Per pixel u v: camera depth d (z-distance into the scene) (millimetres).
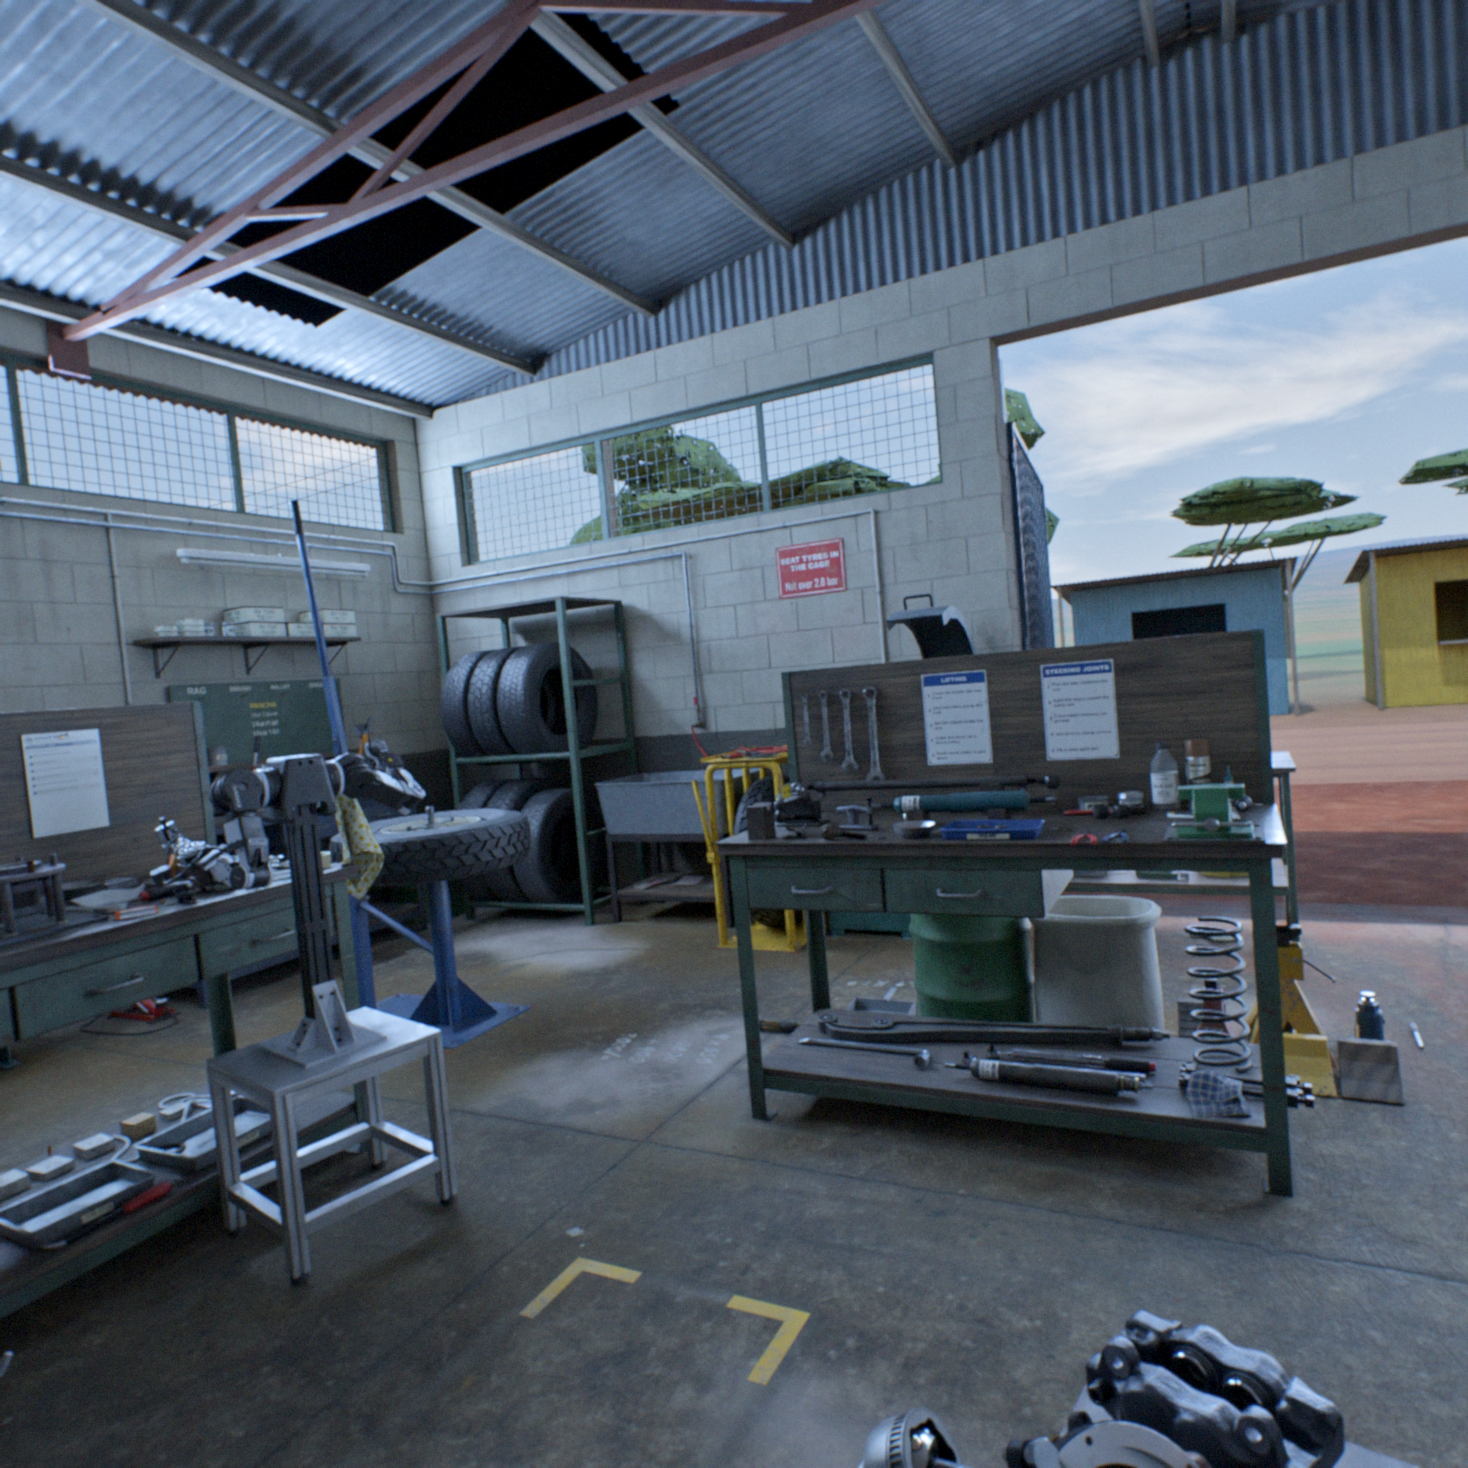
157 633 4950
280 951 2748
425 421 6770
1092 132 4773
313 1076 2348
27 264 4327
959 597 5167
